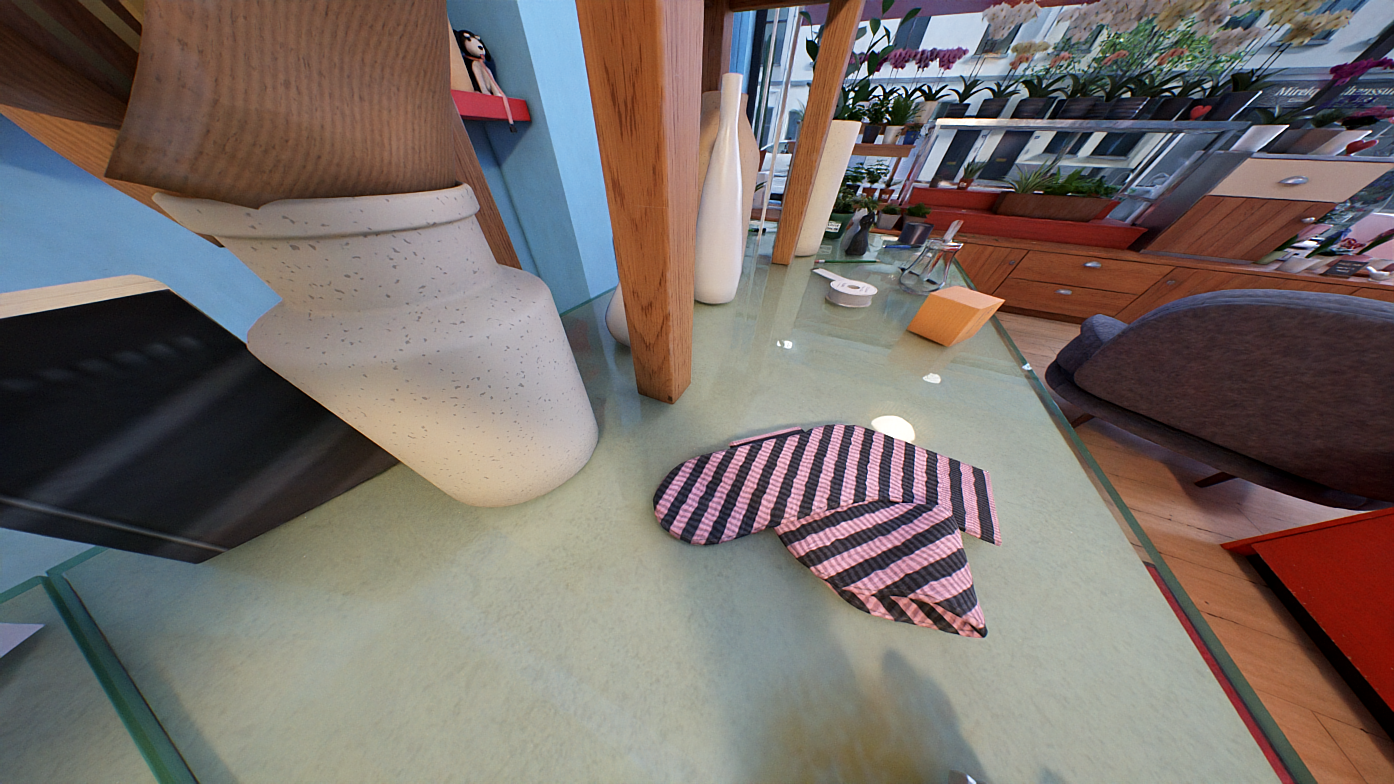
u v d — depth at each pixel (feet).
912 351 1.429
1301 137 5.502
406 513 0.744
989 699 0.521
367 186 0.345
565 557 0.677
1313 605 2.781
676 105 0.504
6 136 2.041
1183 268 6.562
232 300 3.046
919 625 0.577
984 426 1.047
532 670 0.531
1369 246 6.255
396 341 0.401
